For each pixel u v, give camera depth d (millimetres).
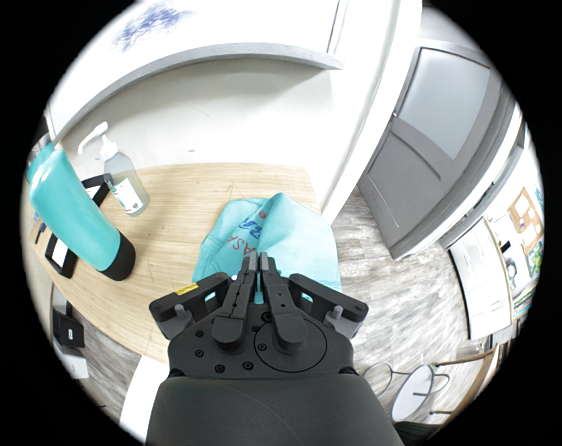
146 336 107
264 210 226
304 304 100
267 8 70
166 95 180
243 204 230
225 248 182
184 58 98
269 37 124
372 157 1457
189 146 292
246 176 316
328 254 216
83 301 75
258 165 347
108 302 107
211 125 263
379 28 77
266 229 177
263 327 59
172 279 168
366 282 1040
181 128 252
